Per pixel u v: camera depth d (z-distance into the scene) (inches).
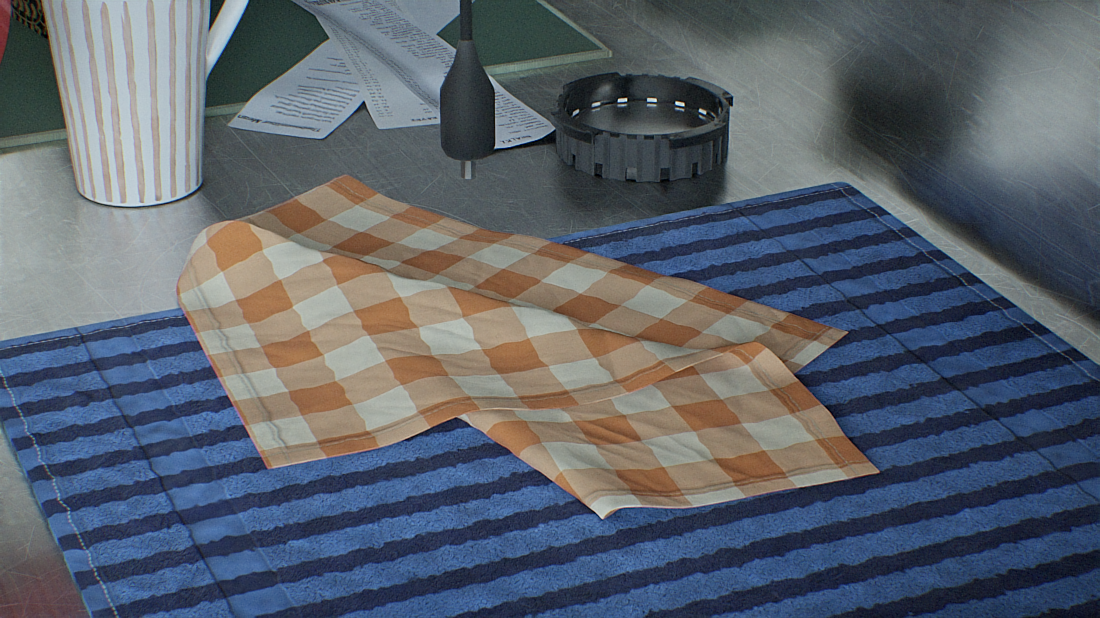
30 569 30.92
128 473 32.98
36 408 34.76
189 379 35.65
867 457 33.50
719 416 34.44
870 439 33.99
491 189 43.10
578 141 43.70
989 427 34.35
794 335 37.05
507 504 32.23
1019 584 30.39
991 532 31.60
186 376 35.74
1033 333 37.26
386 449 33.65
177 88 41.42
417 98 47.42
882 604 29.94
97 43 40.50
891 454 33.58
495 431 33.65
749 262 39.70
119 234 41.11
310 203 41.89
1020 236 38.86
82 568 30.65
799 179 43.61
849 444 33.76
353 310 36.96
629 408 34.66
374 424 34.19
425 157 44.55
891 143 42.32
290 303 37.53
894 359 36.39
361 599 29.99
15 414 34.59
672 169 43.41
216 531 31.53
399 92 47.58
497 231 41.31
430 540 31.34
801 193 42.58
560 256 39.77
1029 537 31.48
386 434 33.90
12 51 49.64
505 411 34.17
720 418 34.38
